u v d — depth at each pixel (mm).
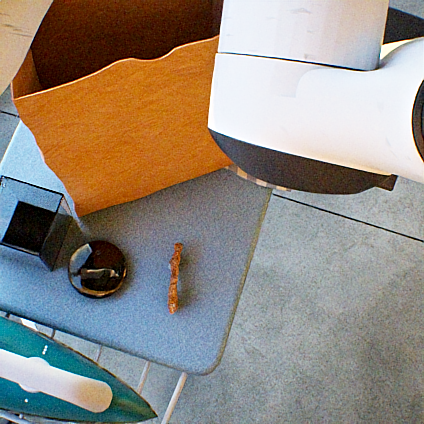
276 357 1692
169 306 820
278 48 334
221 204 886
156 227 871
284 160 350
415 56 320
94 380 722
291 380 1675
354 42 337
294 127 339
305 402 1658
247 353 1692
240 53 348
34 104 545
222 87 360
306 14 327
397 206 1843
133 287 844
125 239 864
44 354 759
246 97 346
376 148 326
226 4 360
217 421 1633
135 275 849
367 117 320
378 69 361
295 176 360
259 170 364
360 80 321
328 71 331
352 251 1794
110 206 877
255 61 341
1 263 845
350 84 323
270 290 1748
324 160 350
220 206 885
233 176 900
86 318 828
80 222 868
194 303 841
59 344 811
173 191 888
